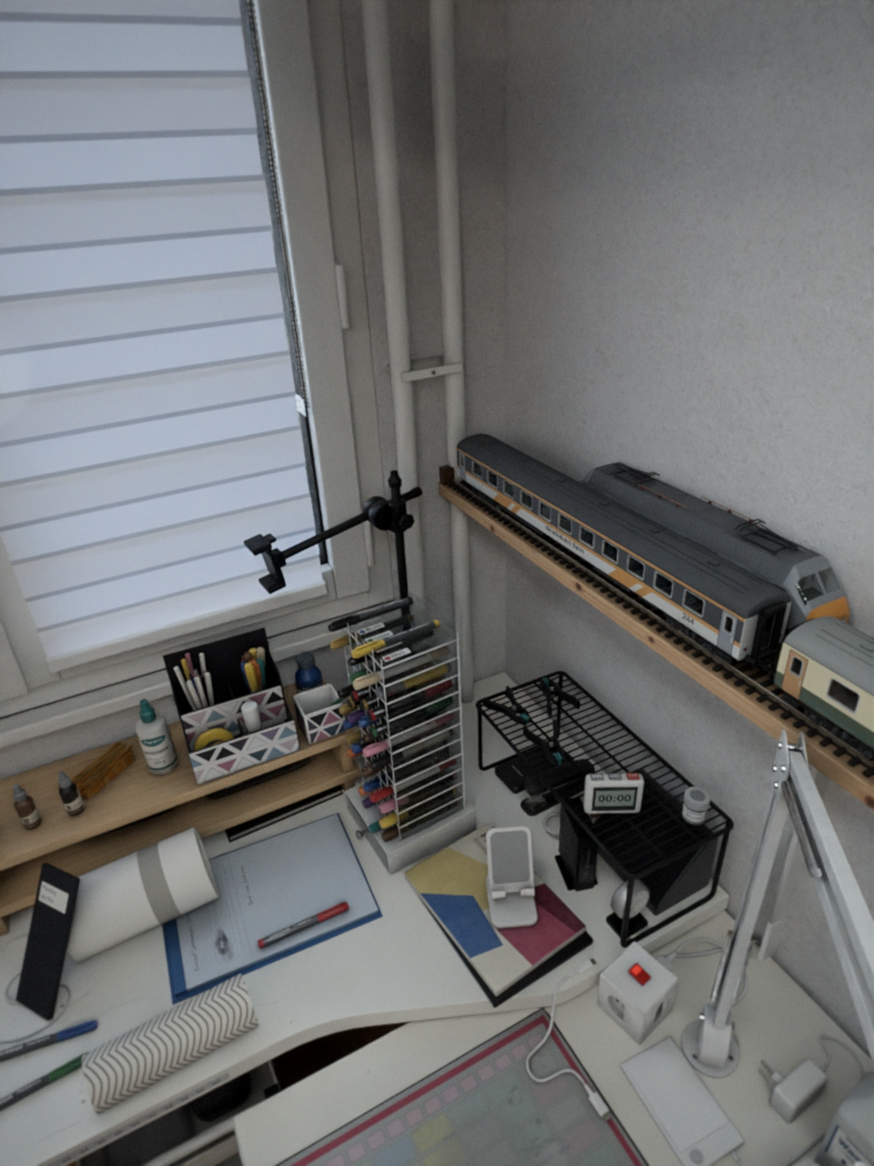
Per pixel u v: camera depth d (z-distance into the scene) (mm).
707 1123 871
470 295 1208
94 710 1172
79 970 1046
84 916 1010
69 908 983
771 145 736
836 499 777
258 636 1212
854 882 454
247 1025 932
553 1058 945
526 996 986
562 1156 851
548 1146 861
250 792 1246
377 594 1386
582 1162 845
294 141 978
